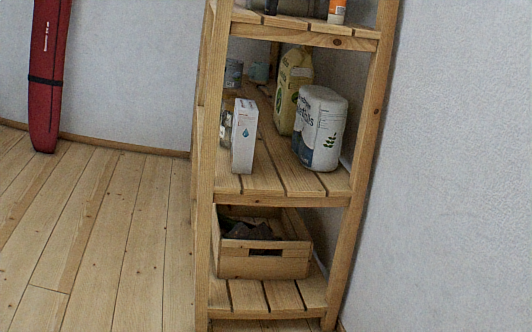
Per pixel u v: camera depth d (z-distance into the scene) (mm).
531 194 521
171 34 2153
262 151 1182
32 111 1733
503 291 507
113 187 1647
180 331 888
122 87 2087
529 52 591
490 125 648
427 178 793
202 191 890
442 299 639
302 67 1354
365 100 1016
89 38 2028
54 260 1009
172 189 1787
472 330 535
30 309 740
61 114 1988
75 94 2012
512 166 575
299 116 1192
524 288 470
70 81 2002
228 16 893
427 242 738
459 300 595
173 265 1210
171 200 1680
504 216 562
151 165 1989
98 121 2052
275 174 1032
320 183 1018
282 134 1342
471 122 698
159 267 1176
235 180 953
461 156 705
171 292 1059
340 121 1096
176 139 2178
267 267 1090
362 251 995
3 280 798
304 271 1123
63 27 1821
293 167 1099
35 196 1343
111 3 2057
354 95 1229
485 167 636
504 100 627
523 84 592
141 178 1815
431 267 702
